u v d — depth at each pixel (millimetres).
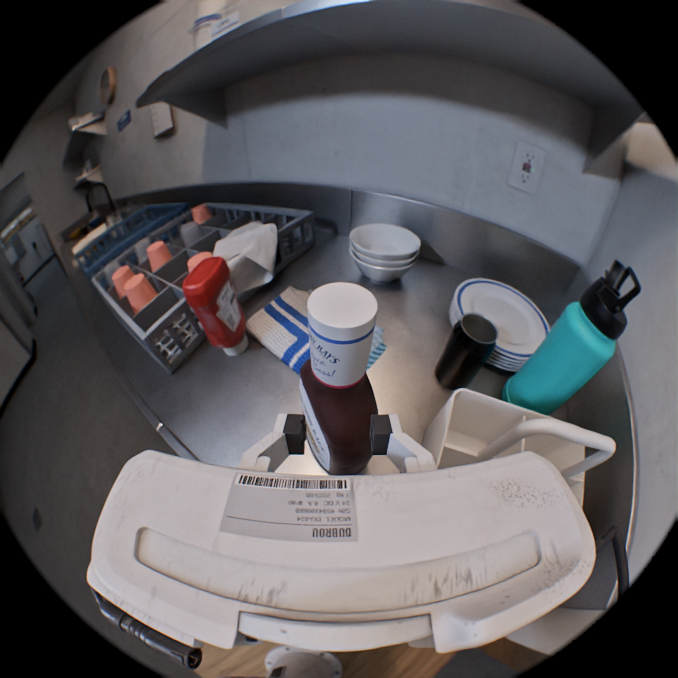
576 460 178
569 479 157
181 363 399
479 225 479
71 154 893
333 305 137
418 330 447
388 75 326
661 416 99
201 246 586
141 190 1066
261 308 490
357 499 76
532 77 171
